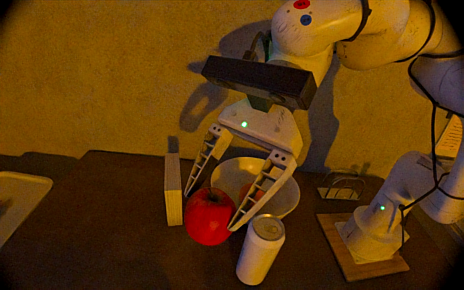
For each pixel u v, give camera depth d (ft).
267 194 0.703
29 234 1.355
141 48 1.834
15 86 1.990
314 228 1.776
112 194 1.860
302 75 0.541
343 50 0.837
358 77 1.937
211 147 0.901
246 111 0.830
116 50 1.837
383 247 1.369
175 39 1.795
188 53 1.865
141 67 1.932
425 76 0.847
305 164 2.545
